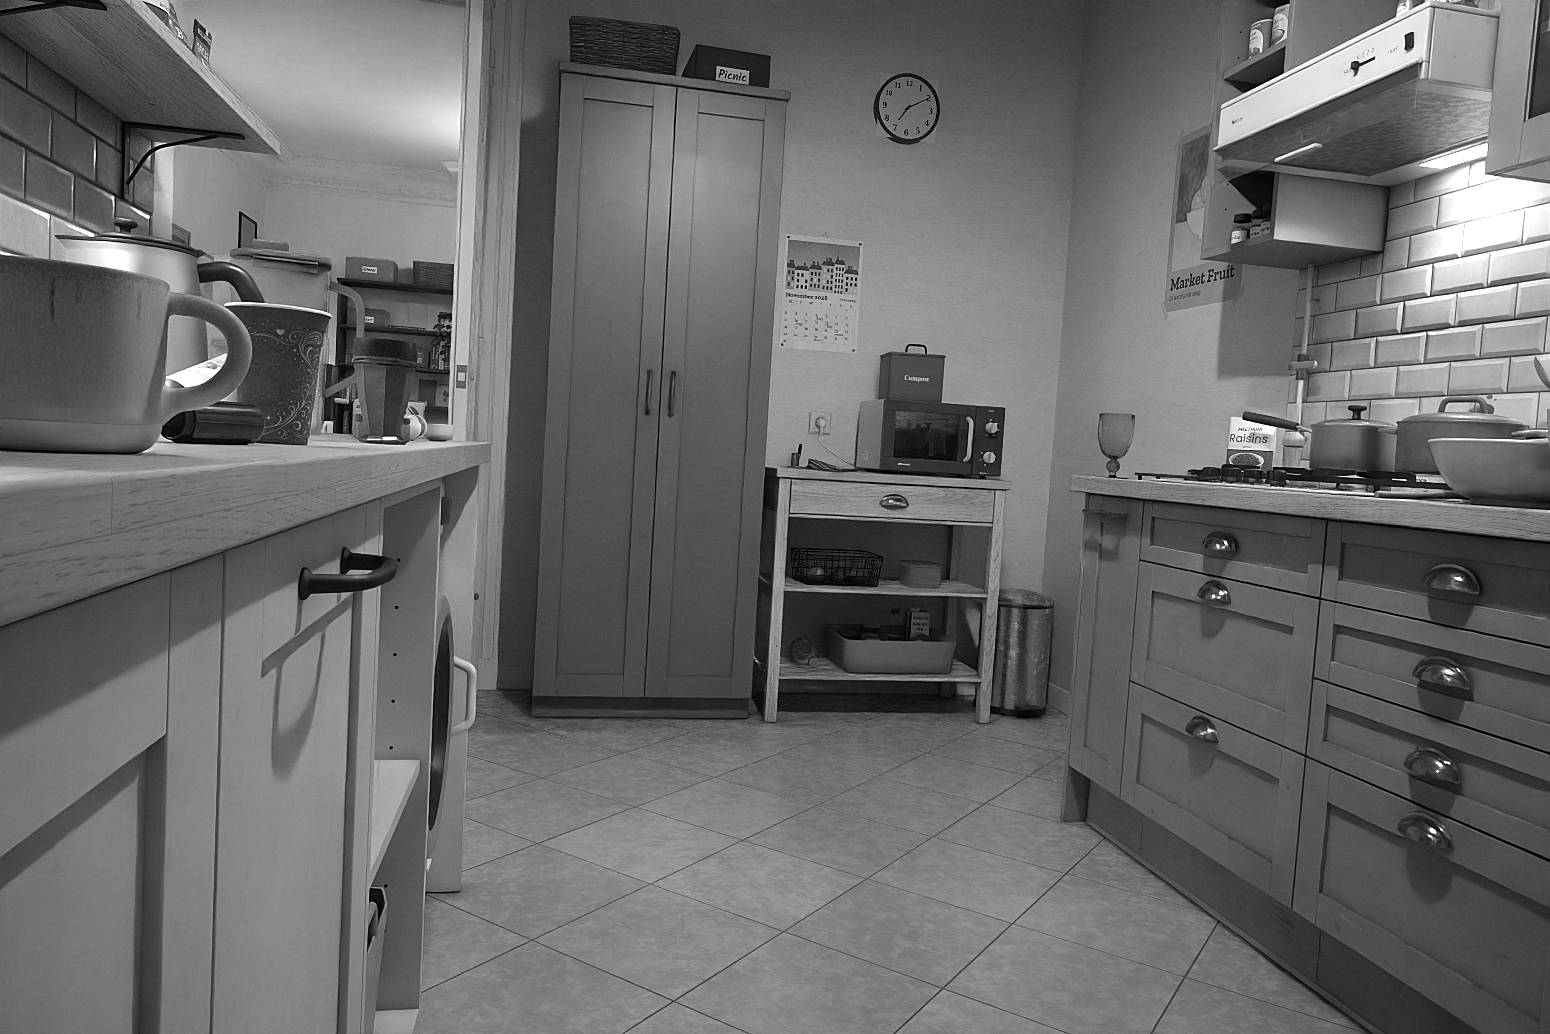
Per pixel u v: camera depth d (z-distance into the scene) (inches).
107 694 15.14
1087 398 154.99
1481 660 60.93
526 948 74.91
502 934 76.78
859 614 160.90
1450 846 61.93
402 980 57.49
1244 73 104.88
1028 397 163.89
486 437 148.08
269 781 25.45
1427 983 63.19
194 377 40.89
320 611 28.69
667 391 134.68
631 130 131.79
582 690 135.24
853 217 156.31
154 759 17.57
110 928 16.42
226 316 20.03
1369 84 76.80
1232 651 83.27
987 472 145.81
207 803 19.84
